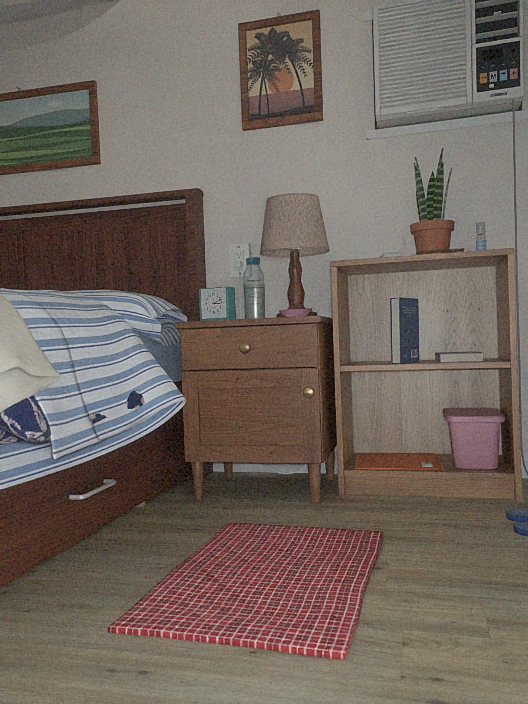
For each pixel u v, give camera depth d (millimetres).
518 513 1619
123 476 1714
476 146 2089
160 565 1367
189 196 2232
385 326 2158
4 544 1231
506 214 2070
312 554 1380
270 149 2267
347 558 1335
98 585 1268
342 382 1952
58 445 1137
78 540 1487
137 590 1234
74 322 1397
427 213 2065
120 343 1545
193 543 1507
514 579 1227
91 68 2441
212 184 2326
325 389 1904
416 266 1988
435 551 1394
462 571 1274
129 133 2407
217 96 2314
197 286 2235
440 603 1126
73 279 2428
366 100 2177
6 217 2552
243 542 1473
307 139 2232
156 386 1564
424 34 2012
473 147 2092
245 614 1090
